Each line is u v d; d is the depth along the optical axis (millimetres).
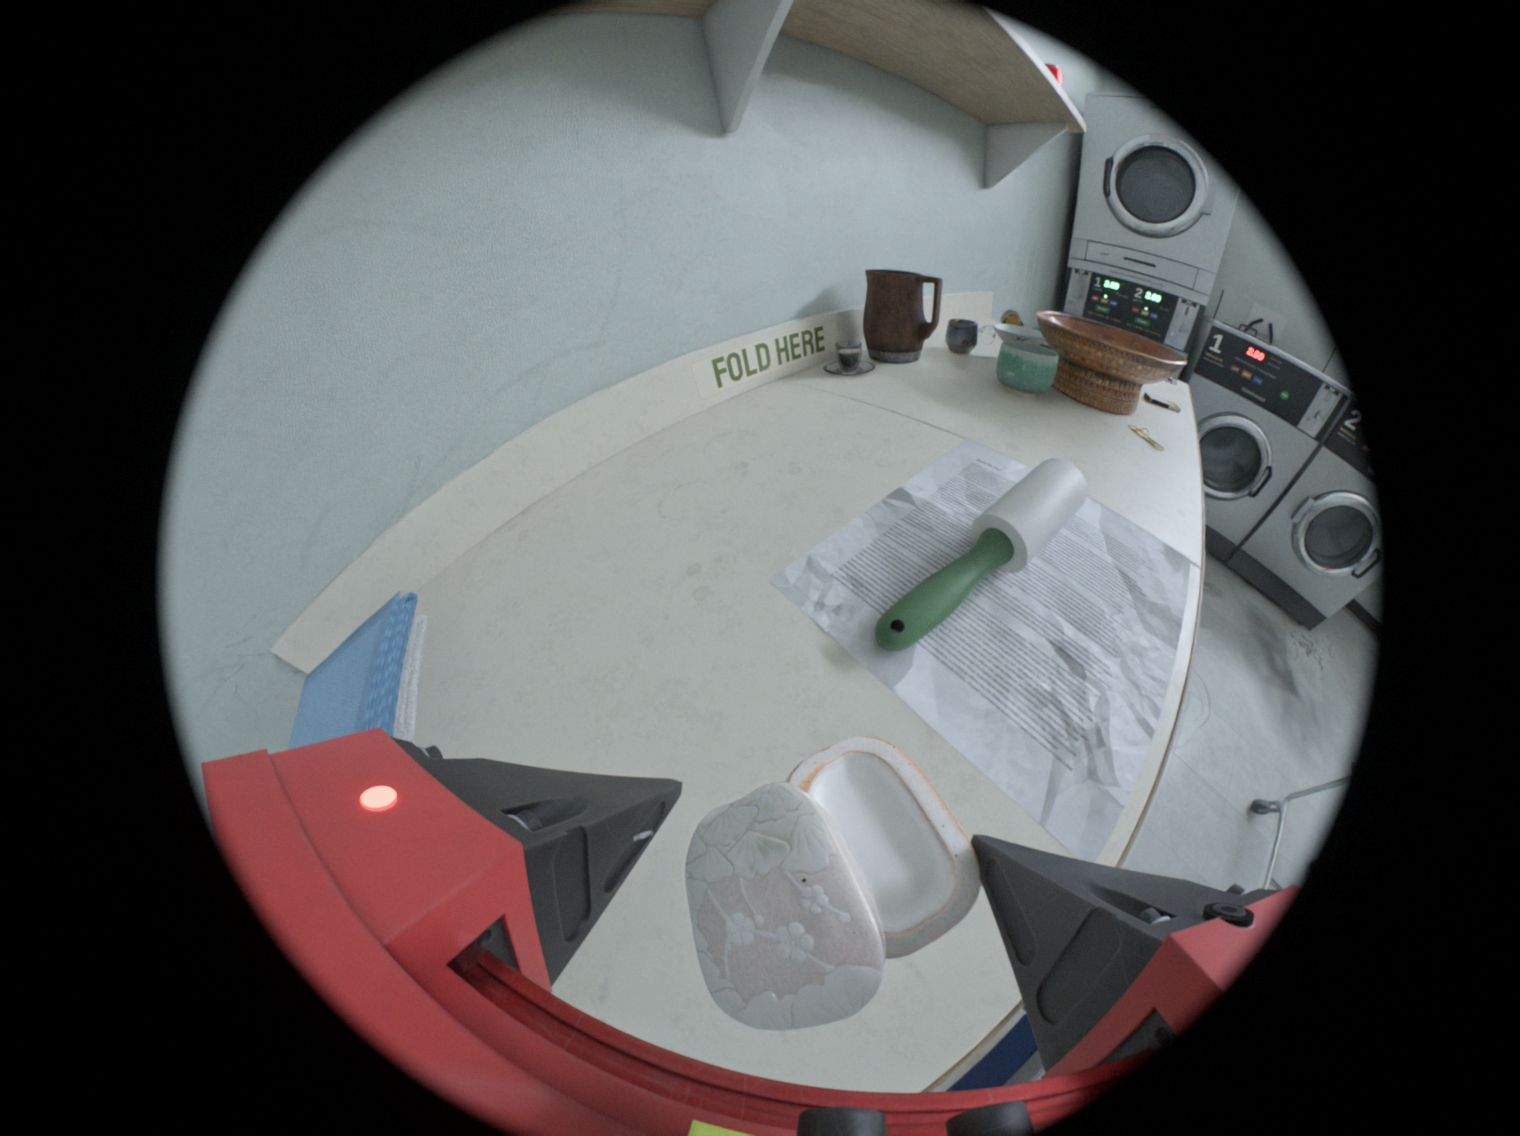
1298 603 614
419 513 324
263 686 212
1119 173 461
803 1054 76
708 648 237
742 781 176
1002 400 427
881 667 206
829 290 532
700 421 500
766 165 318
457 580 357
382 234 135
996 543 207
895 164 396
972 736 167
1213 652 780
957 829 75
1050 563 230
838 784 99
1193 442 313
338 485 238
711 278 409
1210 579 968
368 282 155
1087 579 213
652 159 248
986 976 86
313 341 143
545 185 209
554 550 348
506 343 305
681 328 436
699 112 222
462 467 351
